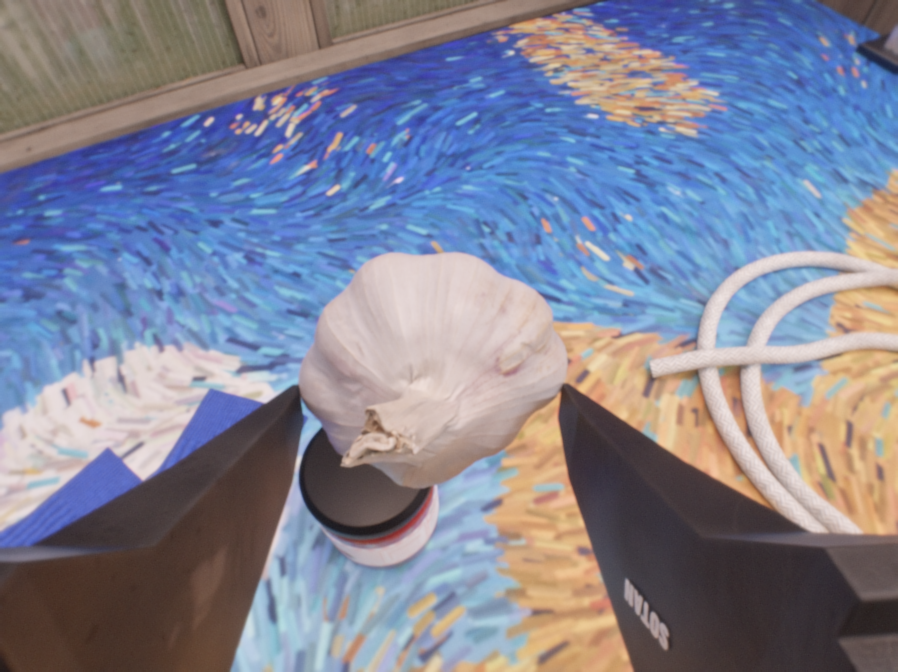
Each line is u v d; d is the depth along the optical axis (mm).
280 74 752
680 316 407
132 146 534
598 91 580
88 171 513
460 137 534
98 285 430
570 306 413
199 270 438
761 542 61
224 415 358
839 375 376
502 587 301
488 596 298
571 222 465
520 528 319
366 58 787
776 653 59
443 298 108
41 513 321
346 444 117
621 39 644
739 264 436
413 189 491
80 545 69
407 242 453
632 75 598
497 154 519
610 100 570
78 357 391
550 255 443
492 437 115
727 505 79
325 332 114
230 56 736
